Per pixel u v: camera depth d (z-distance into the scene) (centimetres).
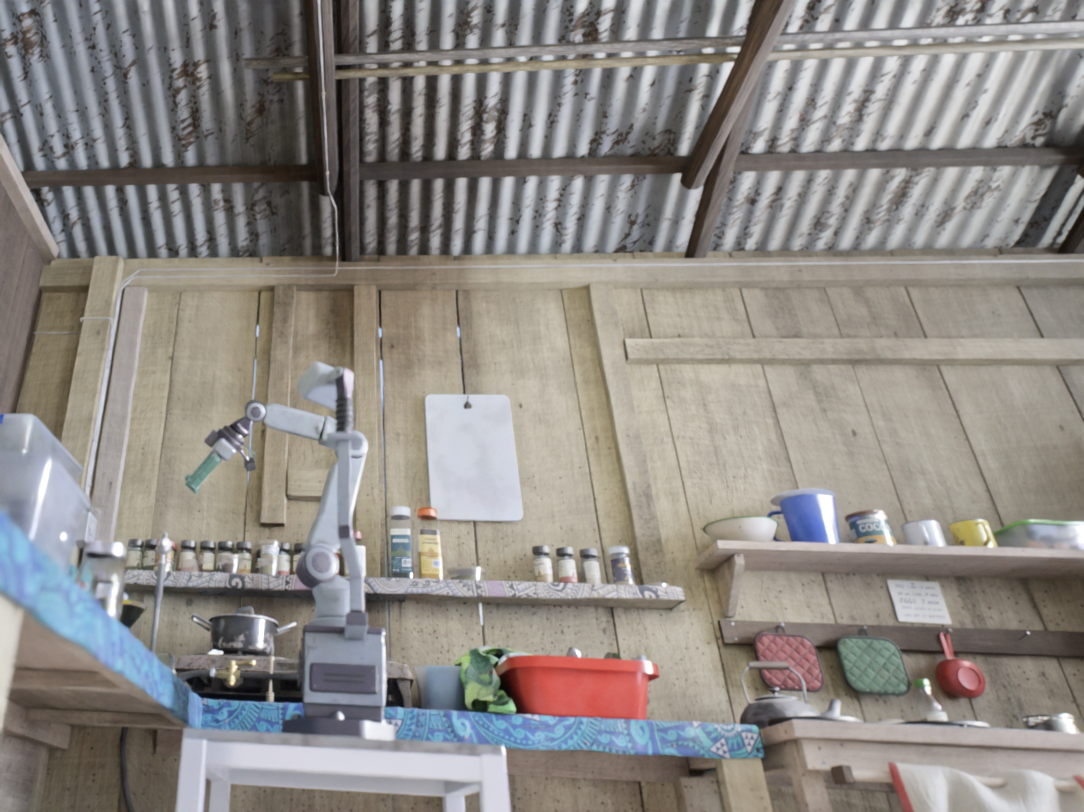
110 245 339.8
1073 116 276.1
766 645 236.2
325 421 207.3
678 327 295.5
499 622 250.7
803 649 234.8
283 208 321.5
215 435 204.1
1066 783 173.6
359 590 167.6
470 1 269.1
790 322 292.4
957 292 292.4
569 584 243.4
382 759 147.6
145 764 239.9
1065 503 253.1
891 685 228.0
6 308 294.7
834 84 276.8
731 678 237.3
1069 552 226.5
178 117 301.4
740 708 233.2
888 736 182.7
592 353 293.4
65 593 112.7
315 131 278.2
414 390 292.6
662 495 265.6
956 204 297.5
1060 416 266.8
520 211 313.5
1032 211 297.3
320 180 297.7
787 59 252.1
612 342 290.5
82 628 119.5
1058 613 238.1
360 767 147.2
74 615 116.1
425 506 271.0
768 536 240.7
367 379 291.9
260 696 222.9
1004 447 263.4
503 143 297.9
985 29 240.0
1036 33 239.7
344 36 266.0
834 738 184.2
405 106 293.6
